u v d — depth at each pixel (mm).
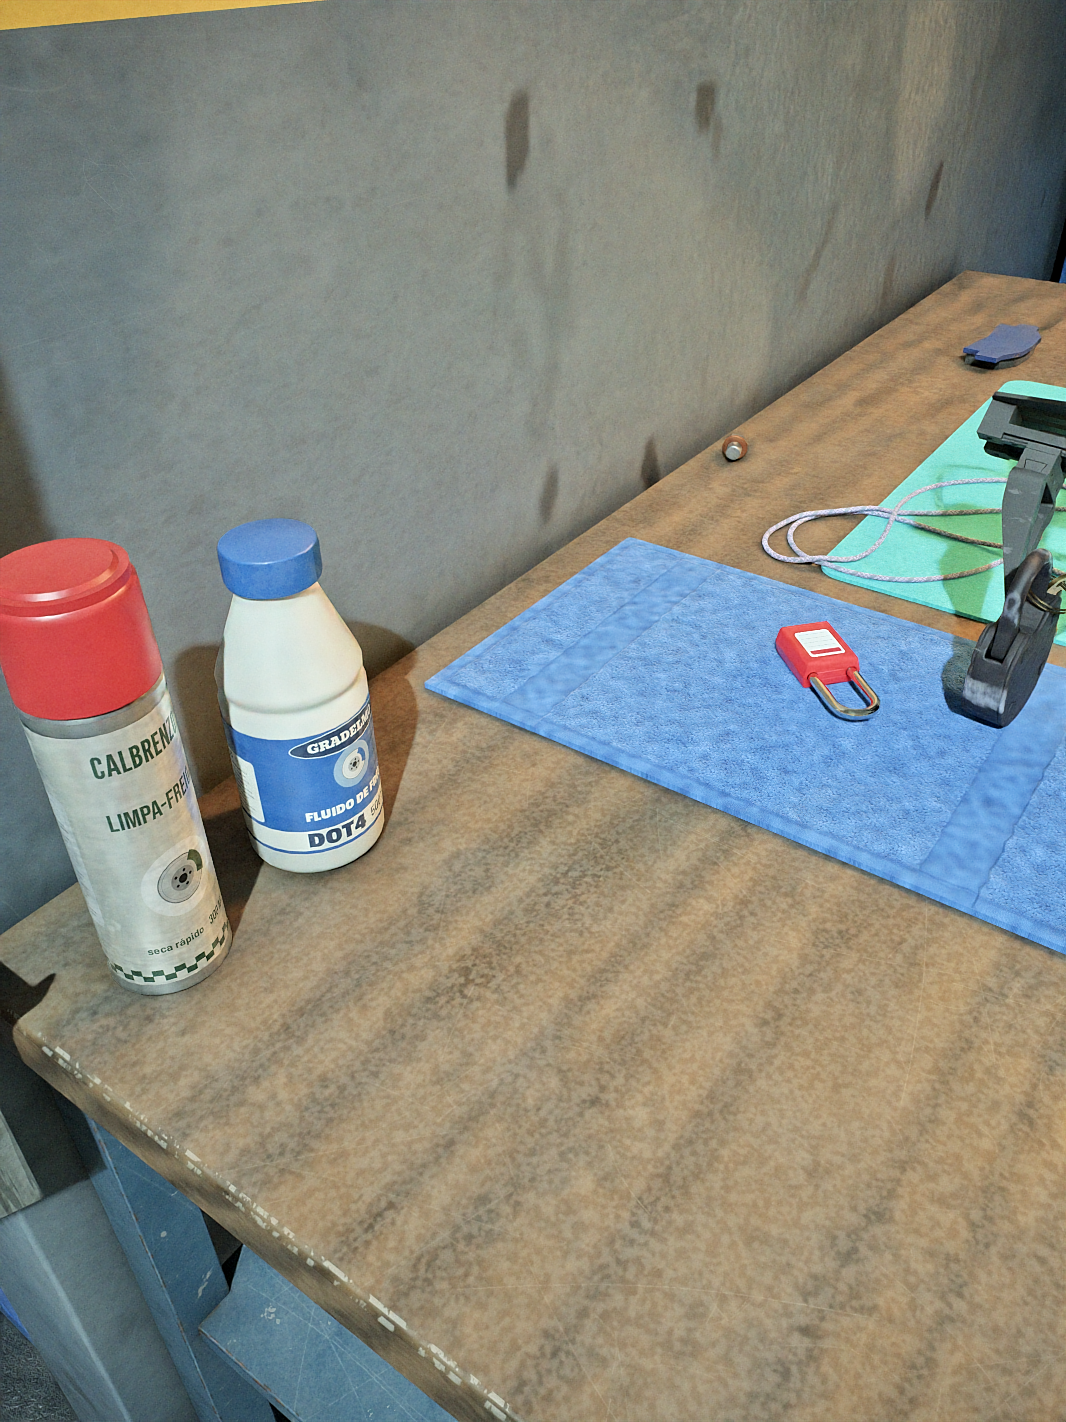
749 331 1035
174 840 468
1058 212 1860
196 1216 691
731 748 643
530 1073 471
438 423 706
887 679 698
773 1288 396
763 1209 420
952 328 1284
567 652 729
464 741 660
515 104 666
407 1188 429
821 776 621
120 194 478
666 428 964
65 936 538
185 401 542
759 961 519
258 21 505
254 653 499
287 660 499
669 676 705
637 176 798
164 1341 774
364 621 712
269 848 562
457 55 614
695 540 864
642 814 604
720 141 877
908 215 1279
